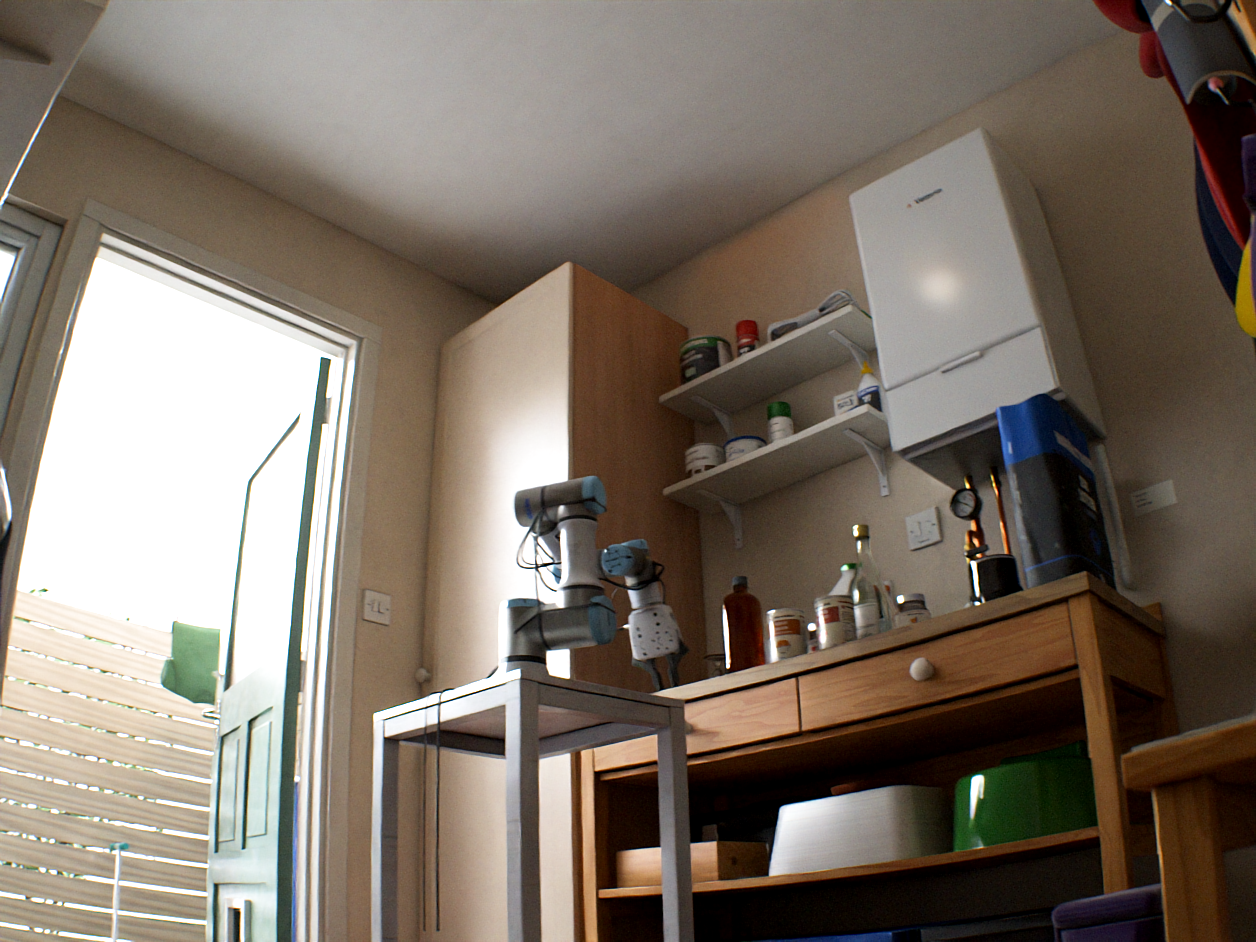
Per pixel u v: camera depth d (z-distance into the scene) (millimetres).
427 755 2601
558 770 2241
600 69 2482
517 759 1517
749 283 3009
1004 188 2099
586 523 1910
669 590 2670
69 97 2351
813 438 2436
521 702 1553
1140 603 1913
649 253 3208
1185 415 1948
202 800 4284
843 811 1761
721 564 2764
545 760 2289
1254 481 1797
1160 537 1921
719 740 1952
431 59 2413
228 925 2616
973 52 2411
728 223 3079
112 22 2144
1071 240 2265
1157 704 1777
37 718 3801
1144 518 1959
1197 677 1776
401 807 2525
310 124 2586
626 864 2067
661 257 3229
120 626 4264
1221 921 542
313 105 2521
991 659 1604
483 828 2369
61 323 2188
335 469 2768
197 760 4339
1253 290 841
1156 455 1976
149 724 4216
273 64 2367
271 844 2395
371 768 2500
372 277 3043
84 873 3711
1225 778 643
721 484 2657
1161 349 2027
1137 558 1946
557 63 2456
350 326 2902
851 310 2439
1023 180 2286
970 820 1574
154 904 3905
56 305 2188
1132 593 1932
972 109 2587
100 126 2420
